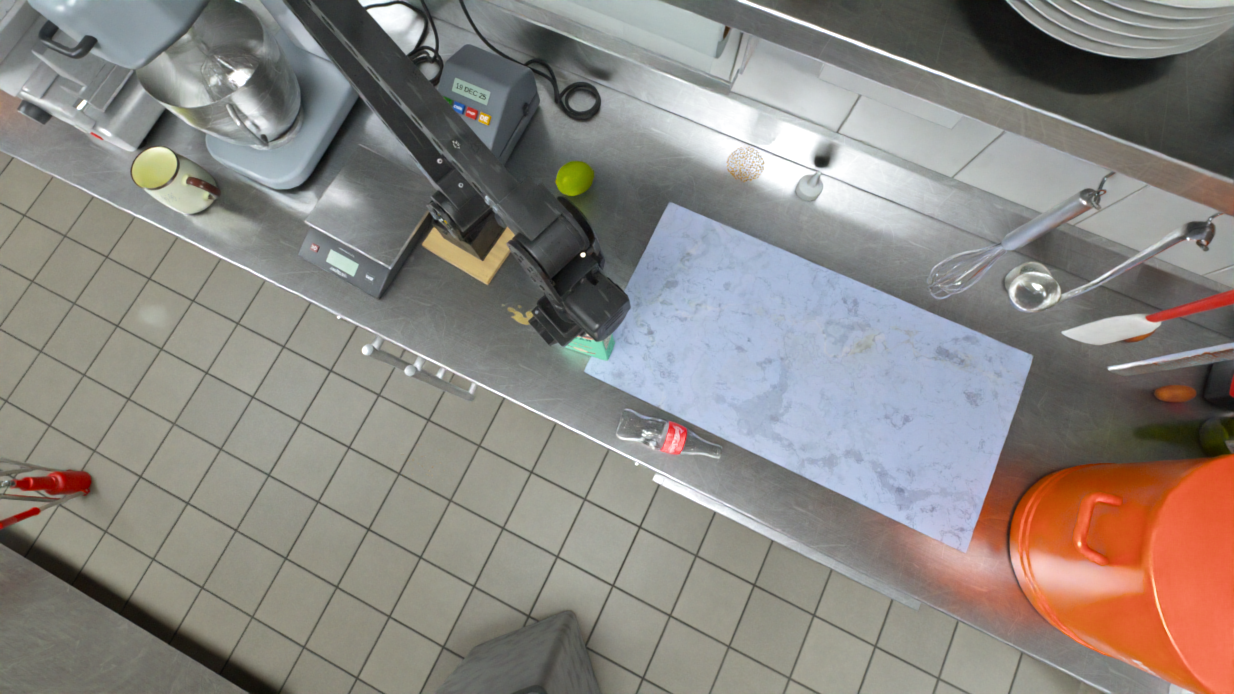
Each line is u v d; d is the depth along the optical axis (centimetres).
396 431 179.4
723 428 86.8
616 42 55.2
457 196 75.0
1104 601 64.6
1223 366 83.9
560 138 98.6
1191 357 65.5
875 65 42.1
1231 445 79.6
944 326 89.0
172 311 190.8
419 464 176.9
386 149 99.4
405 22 104.9
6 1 92.8
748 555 167.8
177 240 196.4
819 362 88.4
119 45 67.8
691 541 169.2
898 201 93.1
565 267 56.2
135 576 172.7
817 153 91.3
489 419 179.2
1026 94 39.7
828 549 82.7
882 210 93.7
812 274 91.6
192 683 145.1
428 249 94.4
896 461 84.8
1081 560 67.7
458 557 170.6
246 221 97.3
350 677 164.5
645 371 89.1
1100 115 39.2
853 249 92.4
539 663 121.6
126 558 173.9
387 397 181.9
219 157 95.7
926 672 159.6
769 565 167.0
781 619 163.7
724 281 91.8
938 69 40.4
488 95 87.7
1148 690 77.4
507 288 93.1
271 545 173.2
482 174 49.7
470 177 49.7
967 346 88.2
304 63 99.1
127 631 152.1
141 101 100.7
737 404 87.5
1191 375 86.2
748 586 165.9
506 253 93.3
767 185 95.4
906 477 84.3
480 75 87.6
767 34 44.0
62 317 191.8
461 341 91.4
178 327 189.5
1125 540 62.1
